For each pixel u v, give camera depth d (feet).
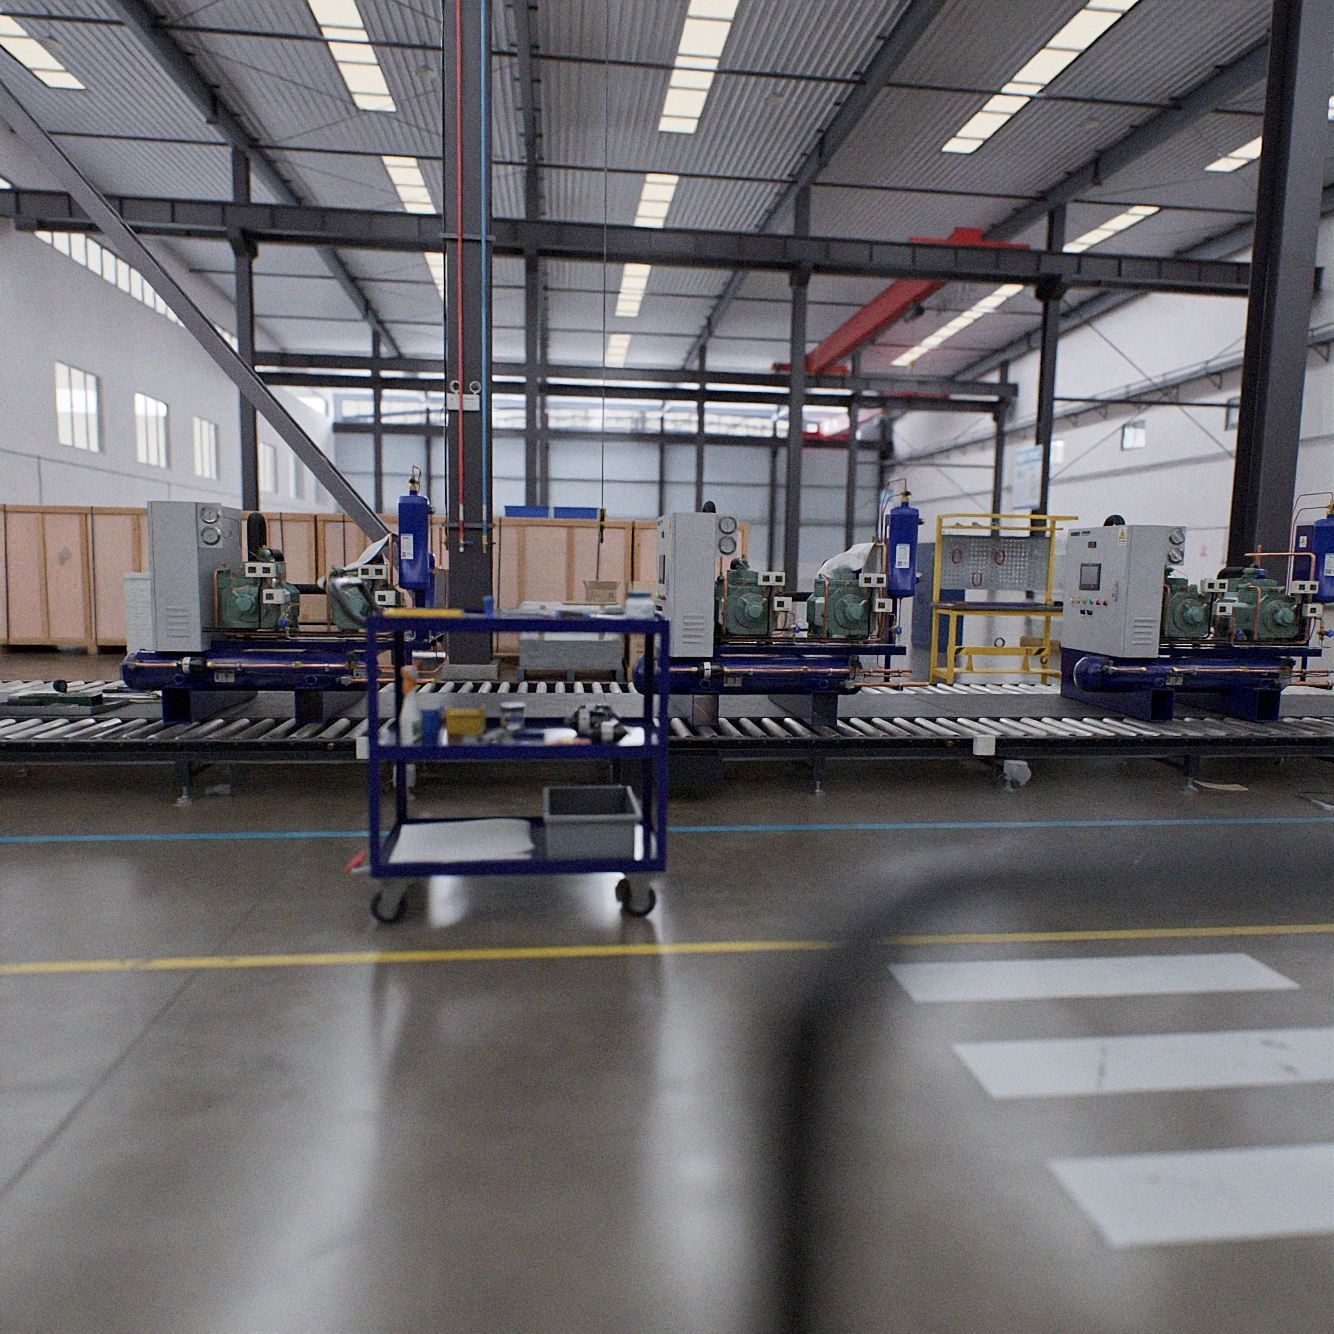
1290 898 0.767
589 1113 5.749
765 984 7.555
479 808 12.712
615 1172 5.199
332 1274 4.424
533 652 25.949
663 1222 4.813
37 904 8.977
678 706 15.753
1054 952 8.289
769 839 11.528
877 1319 4.219
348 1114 5.694
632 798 9.489
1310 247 27.571
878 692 18.516
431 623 8.257
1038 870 0.742
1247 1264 4.595
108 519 30.315
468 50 24.361
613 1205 4.933
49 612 30.422
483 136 24.417
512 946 8.206
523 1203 4.936
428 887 9.634
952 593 37.153
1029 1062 6.433
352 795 13.275
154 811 12.273
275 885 9.611
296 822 11.888
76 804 12.543
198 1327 4.107
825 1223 0.732
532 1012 7.017
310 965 7.752
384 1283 4.375
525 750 8.477
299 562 29.413
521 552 30.096
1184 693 17.569
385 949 8.095
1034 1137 5.589
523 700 16.633
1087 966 8.006
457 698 16.727
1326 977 7.878
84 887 9.454
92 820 11.811
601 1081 6.105
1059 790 14.354
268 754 12.781
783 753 13.616
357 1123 5.605
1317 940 8.669
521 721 9.590
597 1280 4.417
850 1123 0.748
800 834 11.766
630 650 26.209
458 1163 5.252
